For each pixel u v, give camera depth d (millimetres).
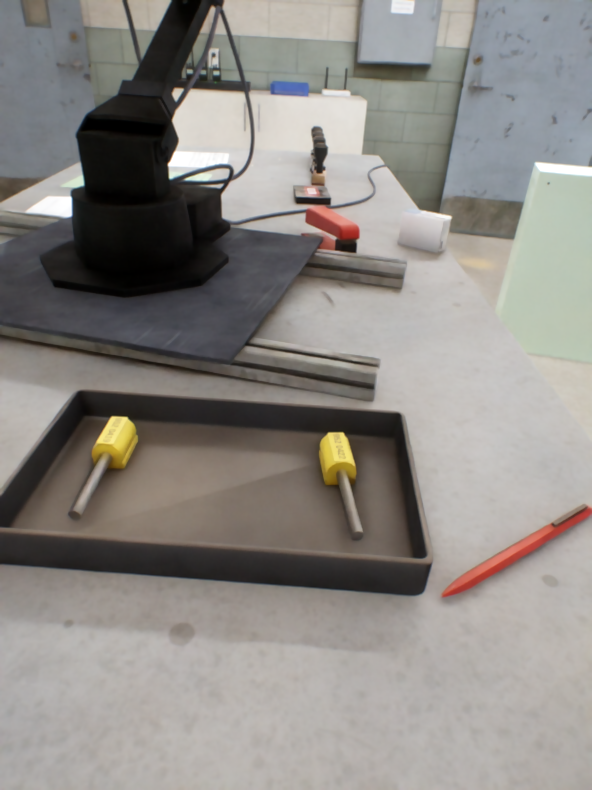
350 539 339
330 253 736
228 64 3768
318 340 578
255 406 420
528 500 383
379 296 691
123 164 572
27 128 3771
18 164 3874
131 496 362
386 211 1066
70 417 409
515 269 2369
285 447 414
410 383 512
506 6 3448
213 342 484
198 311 539
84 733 241
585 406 2179
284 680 266
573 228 2227
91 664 268
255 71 3791
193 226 698
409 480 360
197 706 253
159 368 513
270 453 407
